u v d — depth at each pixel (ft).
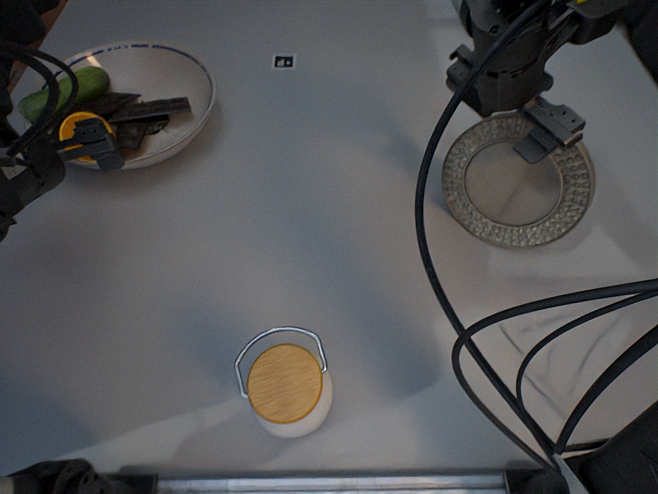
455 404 1.397
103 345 1.464
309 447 1.313
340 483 1.207
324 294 1.598
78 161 1.622
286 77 2.290
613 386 1.447
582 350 1.513
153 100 2.101
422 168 0.962
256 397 0.774
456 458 1.310
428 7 2.723
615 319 1.582
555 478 0.923
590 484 0.825
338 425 1.350
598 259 1.724
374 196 1.863
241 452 1.299
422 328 1.537
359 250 1.709
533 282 1.656
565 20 1.010
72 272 1.612
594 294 0.562
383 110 2.172
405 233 1.762
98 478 0.923
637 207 1.880
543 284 1.653
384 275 1.651
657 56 2.401
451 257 1.706
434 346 1.502
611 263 1.716
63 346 1.458
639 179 1.971
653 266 1.715
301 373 0.800
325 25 2.573
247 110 2.137
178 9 2.613
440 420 1.369
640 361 1.498
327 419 1.359
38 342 1.462
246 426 1.340
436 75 2.344
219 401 1.378
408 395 1.408
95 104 1.906
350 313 1.560
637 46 2.541
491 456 1.317
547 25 0.817
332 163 1.961
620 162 2.027
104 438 1.308
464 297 1.611
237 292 1.590
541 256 1.723
